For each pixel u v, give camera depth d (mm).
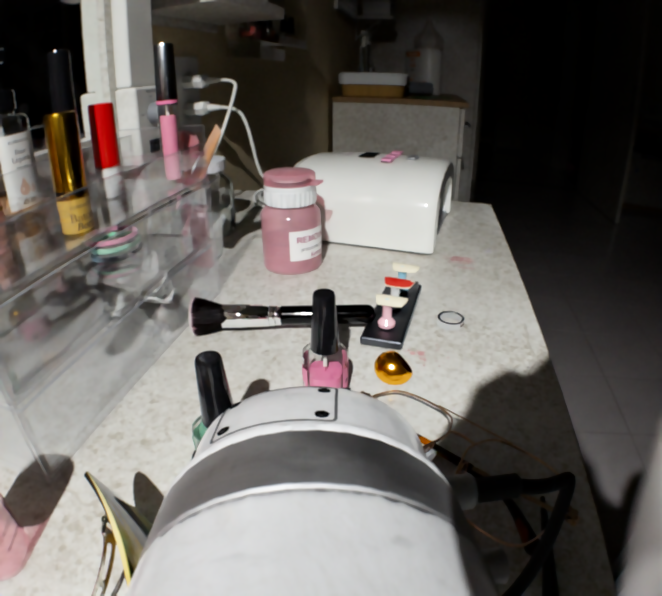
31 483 209
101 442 243
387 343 336
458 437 257
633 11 2674
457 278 453
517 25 5452
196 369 203
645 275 2386
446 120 1468
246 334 355
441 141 1504
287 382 303
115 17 375
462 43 2104
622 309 2007
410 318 367
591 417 1350
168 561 63
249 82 832
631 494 1060
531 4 5271
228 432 124
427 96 1633
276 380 304
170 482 222
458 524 81
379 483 79
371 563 58
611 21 3095
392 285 365
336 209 510
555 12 4622
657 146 3668
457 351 337
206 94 673
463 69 2167
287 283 438
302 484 75
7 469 215
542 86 5264
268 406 132
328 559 57
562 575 174
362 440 92
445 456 241
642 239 2975
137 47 404
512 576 176
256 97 878
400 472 86
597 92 3557
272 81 954
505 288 435
